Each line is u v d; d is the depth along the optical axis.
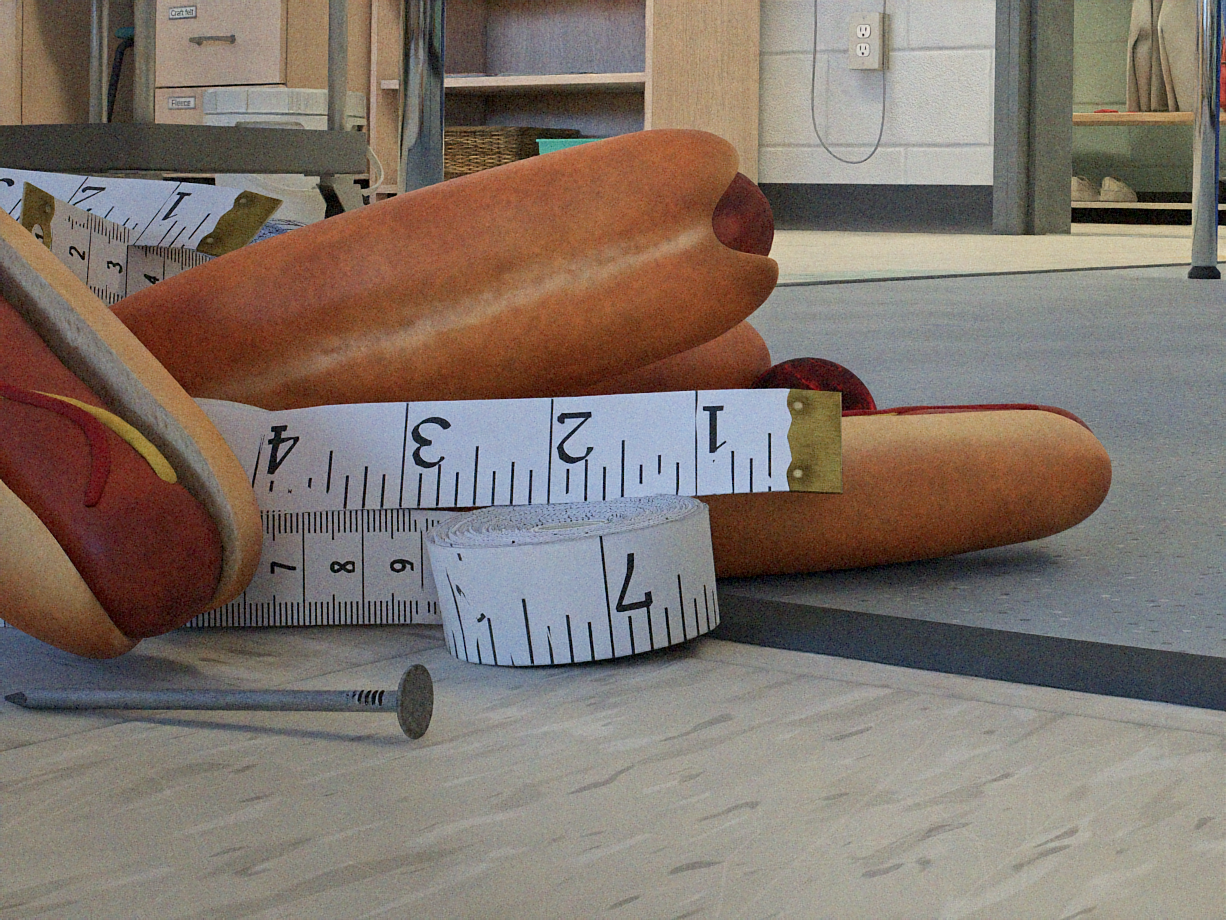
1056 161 4.196
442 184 0.378
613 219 0.368
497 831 0.234
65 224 0.399
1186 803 0.252
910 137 4.180
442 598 0.322
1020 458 0.407
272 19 4.193
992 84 4.093
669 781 0.257
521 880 0.217
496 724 0.282
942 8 4.139
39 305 0.336
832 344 1.028
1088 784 0.260
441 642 0.333
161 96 4.364
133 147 2.317
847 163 4.252
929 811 0.247
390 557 0.343
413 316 0.368
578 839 0.232
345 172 2.597
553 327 0.369
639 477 0.348
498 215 0.368
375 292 0.366
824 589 0.387
